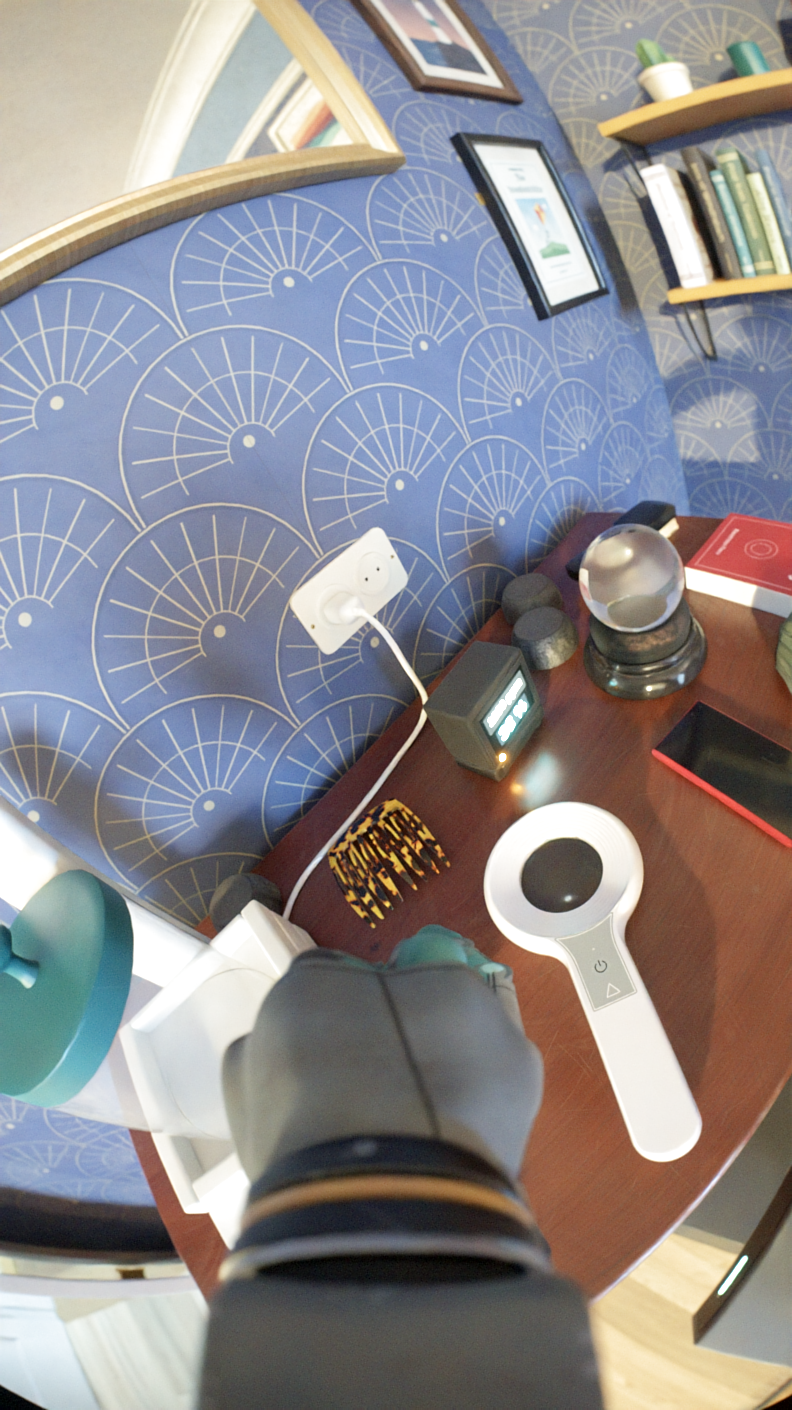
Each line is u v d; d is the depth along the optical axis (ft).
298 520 1.512
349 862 1.373
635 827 1.082
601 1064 0.698
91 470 1.072
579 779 1.275
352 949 1.178
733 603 1.439
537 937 0.880
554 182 1.791
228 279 1.134
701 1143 0.470
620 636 1.313
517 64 1.428
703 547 1.585
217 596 1.399
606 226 2.227
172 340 1.101
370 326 1.481
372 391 1.558
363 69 1.028
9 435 0.895
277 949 0.969
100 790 1.265
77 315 0.904
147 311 1.025
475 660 1.391
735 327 2.219
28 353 0.855
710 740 1.108
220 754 1.511
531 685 1.405
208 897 1.572
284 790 1.698
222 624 1.429
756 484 2.937
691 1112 0.470
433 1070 0.257
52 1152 1.137
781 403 2.350
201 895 1.552
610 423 2.556
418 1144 0.186
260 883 1.393
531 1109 0.252
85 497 1.081
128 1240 1.423
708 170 1.301
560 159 1.842
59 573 1.082
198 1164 0.609
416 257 1.505
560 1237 0.426
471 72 1.267
